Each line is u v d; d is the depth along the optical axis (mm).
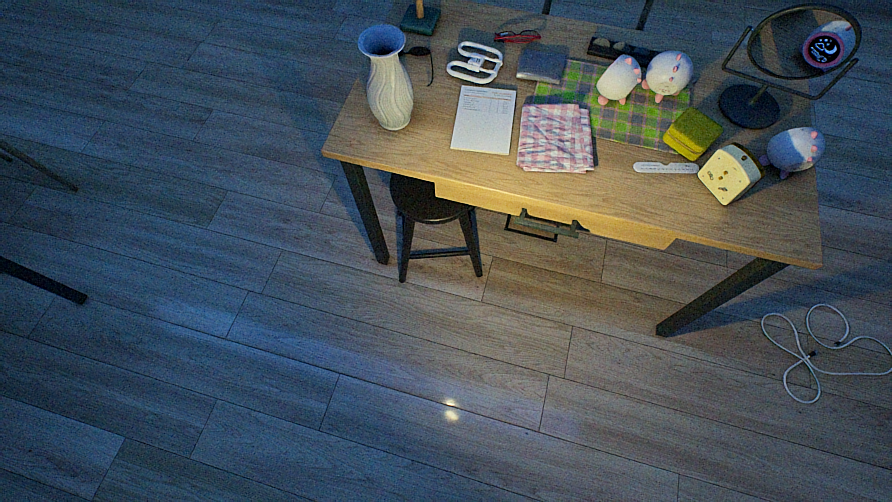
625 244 1850
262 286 1794
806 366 1629
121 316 1749
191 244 1879
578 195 1079
